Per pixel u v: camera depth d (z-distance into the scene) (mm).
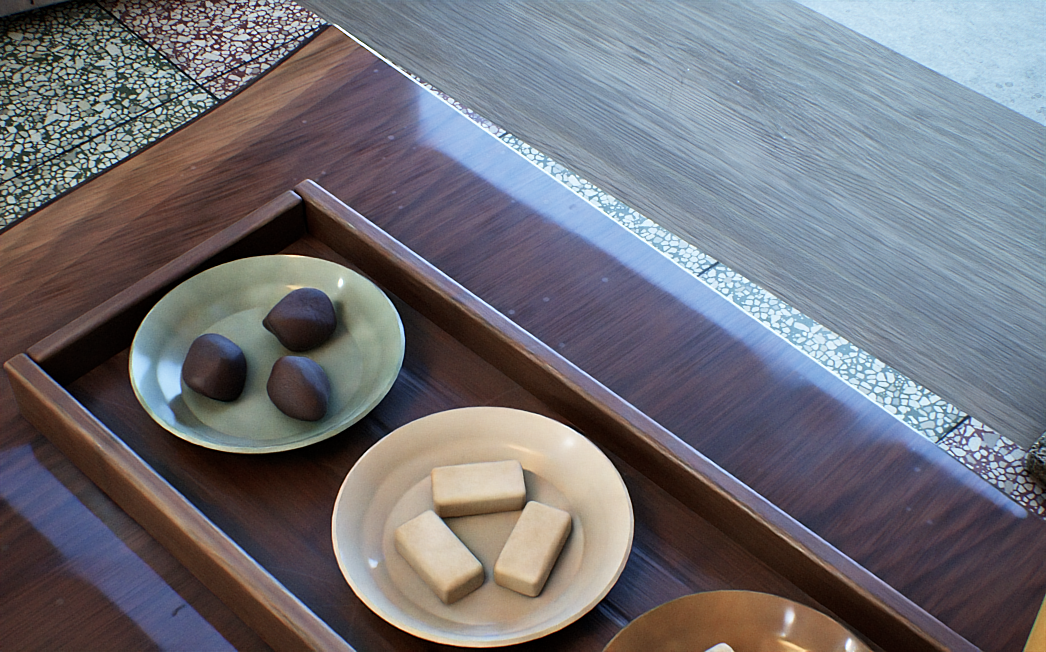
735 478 478
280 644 457
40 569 485
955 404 1542
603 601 468
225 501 493
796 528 465
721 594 450
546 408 519
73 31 1957
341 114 634
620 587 472
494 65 1894
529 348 514
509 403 521
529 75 1881
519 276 571
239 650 465
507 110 1845
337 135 625
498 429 497
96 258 578
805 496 503
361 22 1963
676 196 1740
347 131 627
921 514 499
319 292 530
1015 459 1496
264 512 490
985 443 1510
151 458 505
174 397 512
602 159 1784
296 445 487
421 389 525
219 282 540
